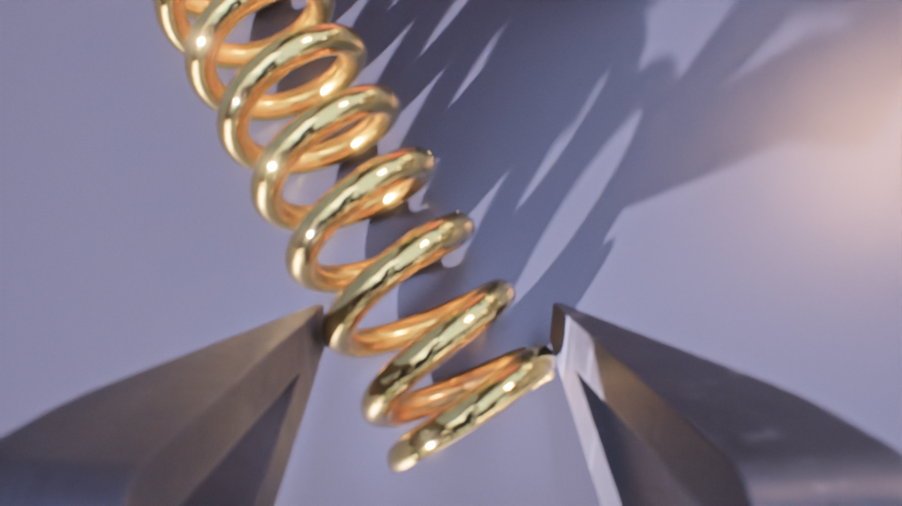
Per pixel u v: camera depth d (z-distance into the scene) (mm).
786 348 163
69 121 178
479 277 167
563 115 179
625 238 170
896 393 160
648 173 175
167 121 178
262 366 106
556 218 172
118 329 164
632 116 179
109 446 75
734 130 178
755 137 177
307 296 166
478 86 181
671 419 87
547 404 159
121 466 71
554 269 168
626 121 179
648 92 181
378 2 188
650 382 95
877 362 162
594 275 168
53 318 165
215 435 89
